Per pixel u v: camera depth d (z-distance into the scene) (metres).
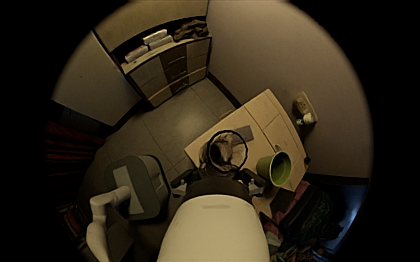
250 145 0.376
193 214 0.051
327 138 0.309
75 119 0.315
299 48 0.166
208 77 0.950
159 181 0.740
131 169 0.542
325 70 0.130
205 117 0.935
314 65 0.167
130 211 0.503
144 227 0.767
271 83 0.472
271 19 0.126
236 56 0.507
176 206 0.844
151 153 0.848
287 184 0.394
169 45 0.395
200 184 0.087
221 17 0.265
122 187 0.474
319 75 0.178
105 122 0.580
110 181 0.504
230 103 0.980
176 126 0.895
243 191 0.081
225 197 0.064
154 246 0.751
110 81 0.357
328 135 0.295
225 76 0.764
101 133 0.756
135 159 0.551
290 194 0.306
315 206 0.312
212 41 0.513
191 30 0.358
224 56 0.581
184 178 0.152
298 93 0.357
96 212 0.196
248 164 0.370
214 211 0.050
